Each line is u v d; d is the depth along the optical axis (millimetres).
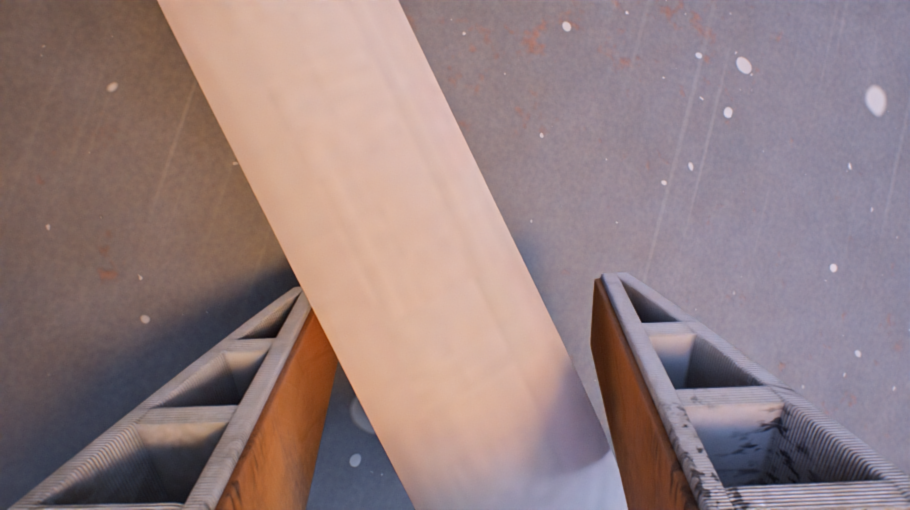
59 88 115
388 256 78
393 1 83
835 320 158
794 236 155
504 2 138
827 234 158
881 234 162
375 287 78
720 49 152
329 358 101
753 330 151
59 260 114
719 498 55
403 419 79
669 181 147
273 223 79
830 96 160
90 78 117
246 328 89
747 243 152
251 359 84
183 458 72
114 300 116
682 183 148
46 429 113
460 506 80
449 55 134
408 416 79
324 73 77
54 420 113
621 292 92
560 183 140
